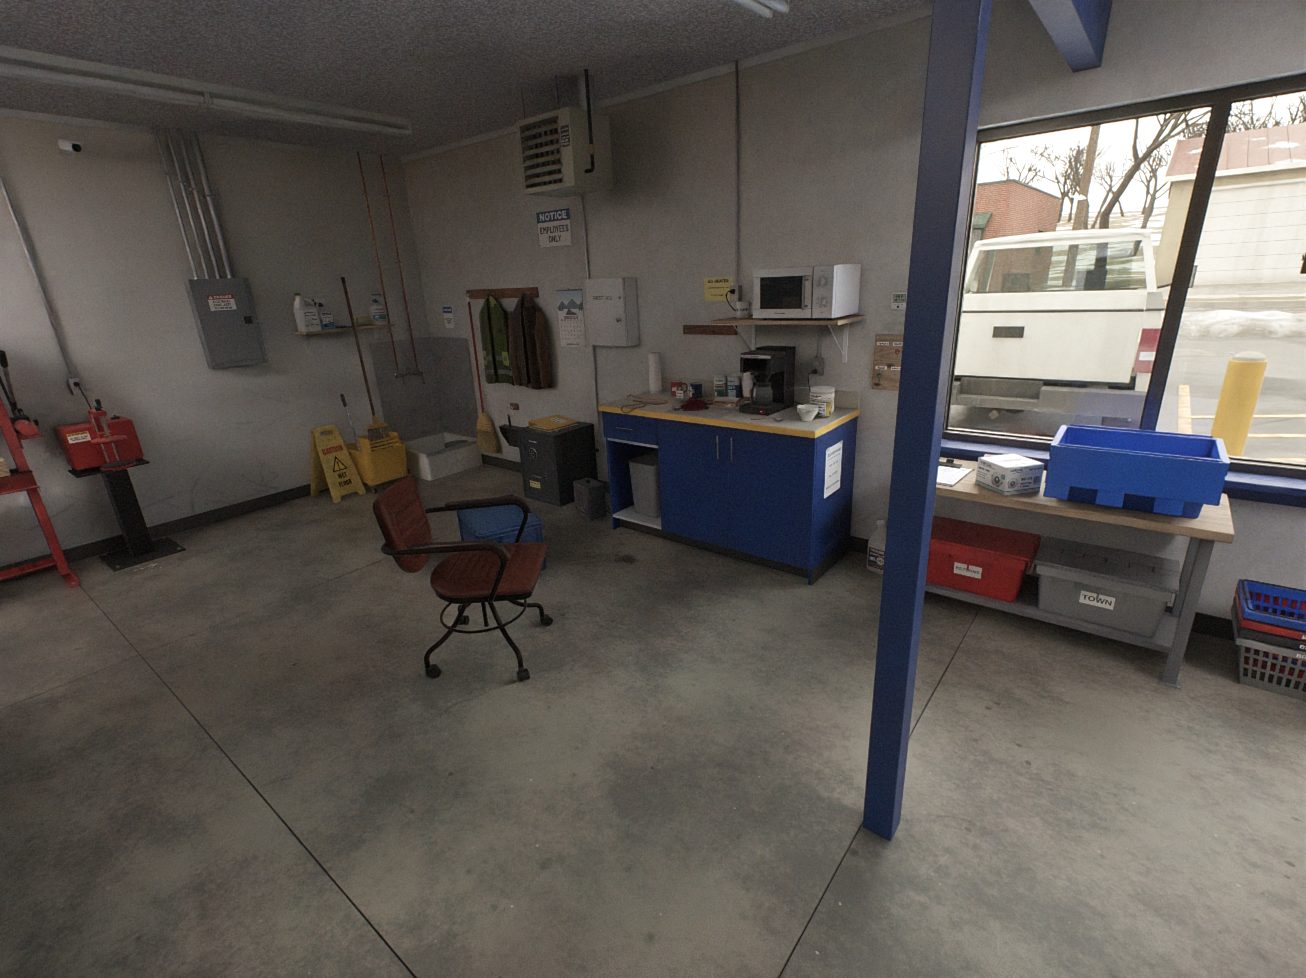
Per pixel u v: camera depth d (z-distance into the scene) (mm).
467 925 1720
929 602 3217
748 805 2054
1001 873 1791
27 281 3882
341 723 2542
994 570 2924
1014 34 2672
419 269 5849
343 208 5238
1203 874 1766
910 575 1615
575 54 3200
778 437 3286
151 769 2353
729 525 3660
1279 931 1615
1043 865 1809
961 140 1280
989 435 3268
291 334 5087
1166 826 1915
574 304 4716
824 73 3178
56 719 2666
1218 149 2453
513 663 2879
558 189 3719
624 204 4177
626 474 4345
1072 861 1817
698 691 2622
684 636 3023
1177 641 2473
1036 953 1585
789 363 3540
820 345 3576
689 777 2179
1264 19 2239
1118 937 1614
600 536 4241
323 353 5306
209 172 4493
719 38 3083
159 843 2034
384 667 2901
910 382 1478
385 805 2129
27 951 1724
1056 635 2888
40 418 4028
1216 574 2761
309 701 2689
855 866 1830
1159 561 2714
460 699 2649
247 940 1715
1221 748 2200
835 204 3323
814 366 3598
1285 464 2617
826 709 2478
